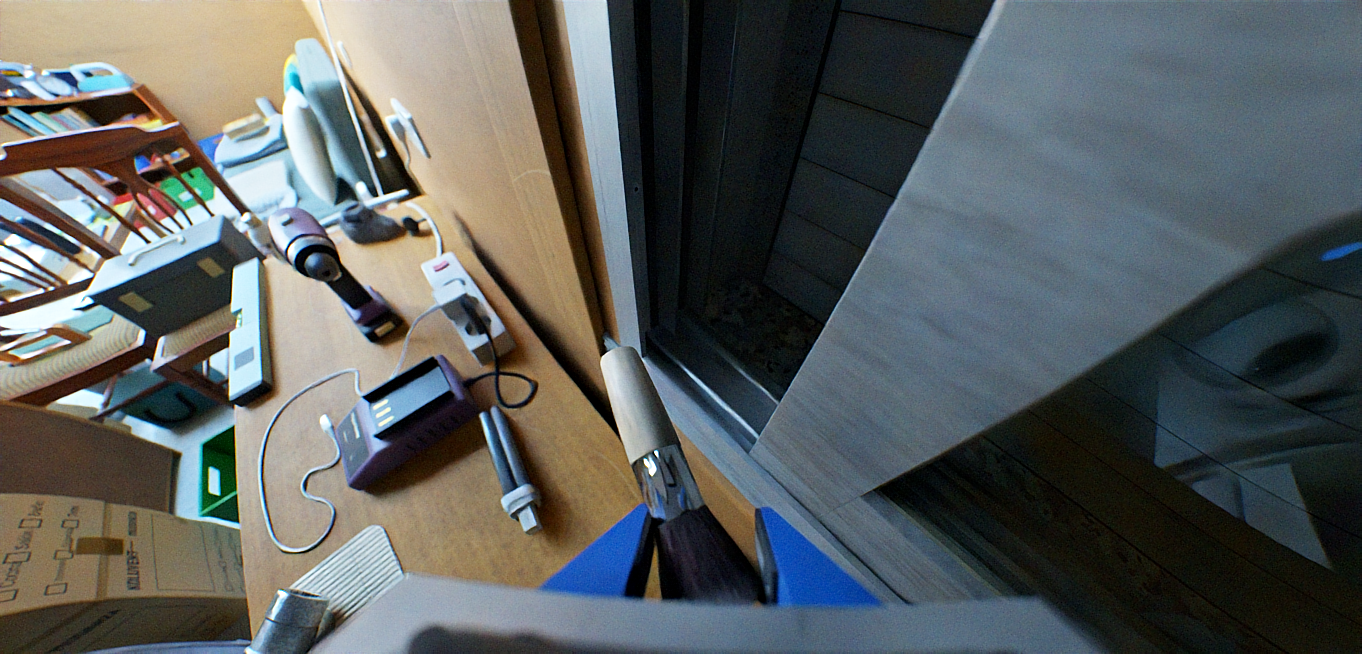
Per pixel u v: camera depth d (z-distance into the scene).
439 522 0.353
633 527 0.108
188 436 1.120
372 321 0.501
